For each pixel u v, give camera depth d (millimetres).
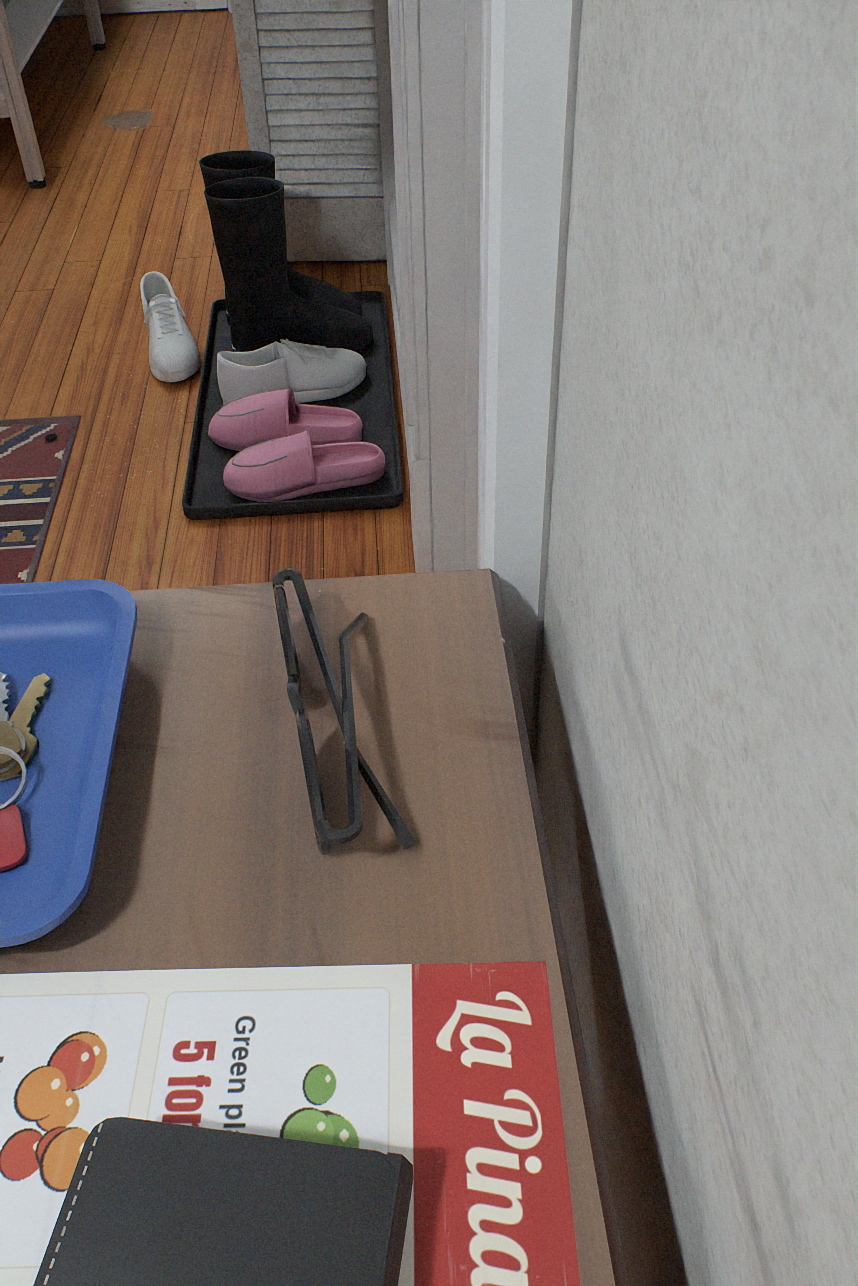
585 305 401
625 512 358
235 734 446
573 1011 358
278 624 493
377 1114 332
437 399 1519
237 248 2053
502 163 403
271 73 2287
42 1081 342
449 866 397
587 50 369
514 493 501
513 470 493
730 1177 286
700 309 263
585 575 436
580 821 487
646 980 372
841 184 182
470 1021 353
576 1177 318
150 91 3502
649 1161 387
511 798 419
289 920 383
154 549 1809
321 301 2274
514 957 370
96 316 2405
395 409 2099
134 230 2730
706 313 259
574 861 511
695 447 275
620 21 322
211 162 2160
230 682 468
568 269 429
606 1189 318
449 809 416
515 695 460
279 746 441
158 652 482
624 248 336
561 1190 316
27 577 1756
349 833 373
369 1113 333
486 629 487
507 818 412
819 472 199
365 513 1864
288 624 439
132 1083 341
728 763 265
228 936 379
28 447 2028
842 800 198
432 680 465
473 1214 312
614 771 404
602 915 448
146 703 460
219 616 498
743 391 237
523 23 373
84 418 2105
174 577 1755
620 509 365
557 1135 327
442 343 1463
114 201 2865
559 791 544
